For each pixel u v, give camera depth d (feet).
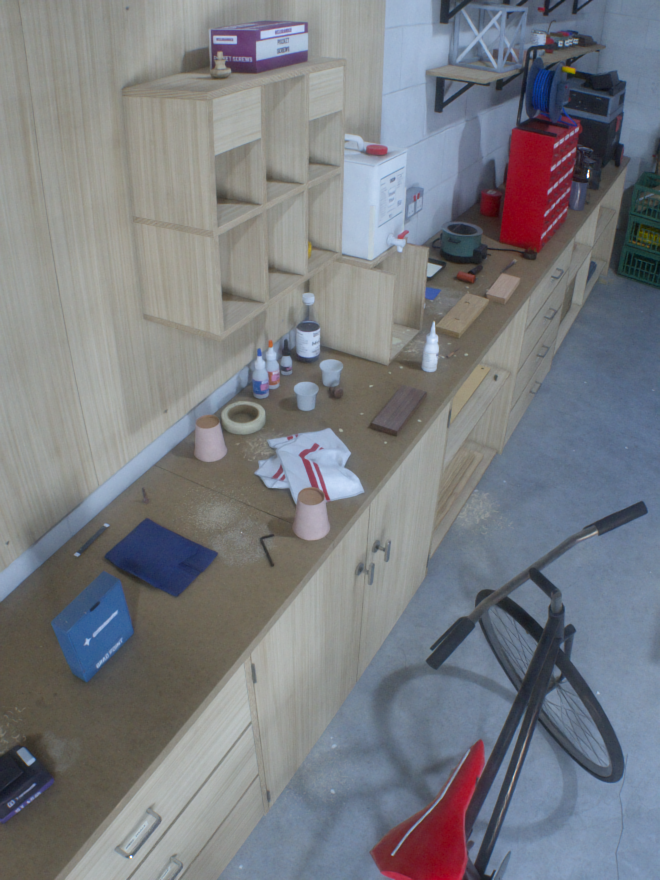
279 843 6.134
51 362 4.243
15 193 3.516
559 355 12.895
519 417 10.553
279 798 6.504
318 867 5.955
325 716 6.630
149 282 4.670
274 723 5.415
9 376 3.967
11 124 3.299
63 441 4.576
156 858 4.269
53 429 4.454
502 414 9.745
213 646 4.358
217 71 3.935
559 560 8.983
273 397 6.408
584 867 5.872
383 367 6.824
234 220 4.316
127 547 4.908
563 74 8.094
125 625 4.291
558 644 5.085
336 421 6.152
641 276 15.948
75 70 3.508
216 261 4.310
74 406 4.564
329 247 5.699
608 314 14.309
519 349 9.061
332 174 5.156
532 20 10.354
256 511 5.292
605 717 5.235
